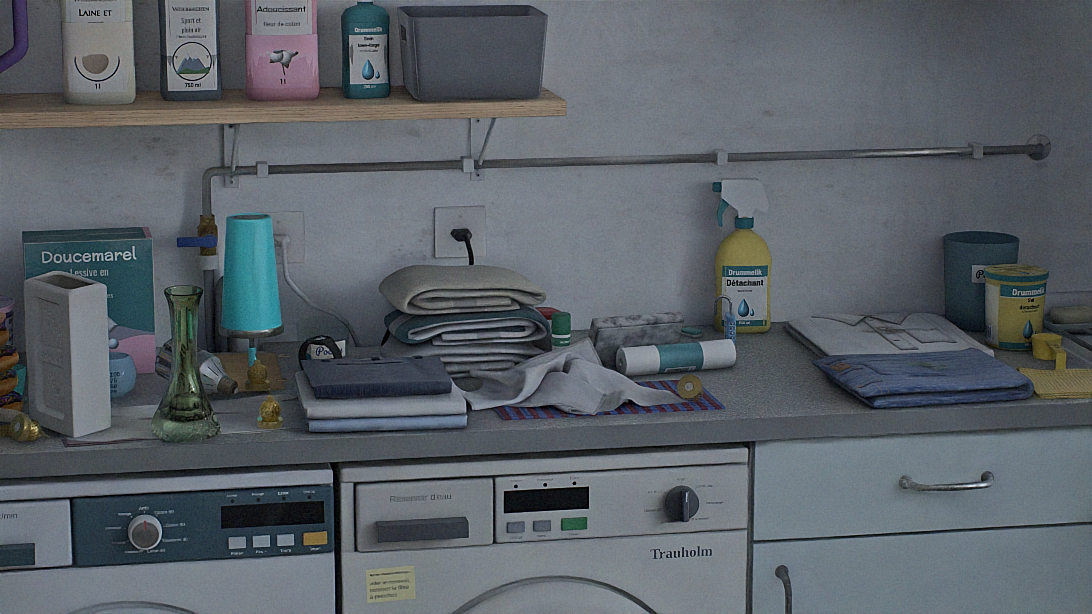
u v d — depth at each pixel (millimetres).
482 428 3511
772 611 3669
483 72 3802
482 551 3552
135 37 3906
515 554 3563
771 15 4102
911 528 3686
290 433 3481
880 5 4136
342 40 3823
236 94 3877
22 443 3424
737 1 4086
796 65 4129
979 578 3725
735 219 4106
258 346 4047
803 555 3660
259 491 3466
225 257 3765
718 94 4112
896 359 3788
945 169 4218
